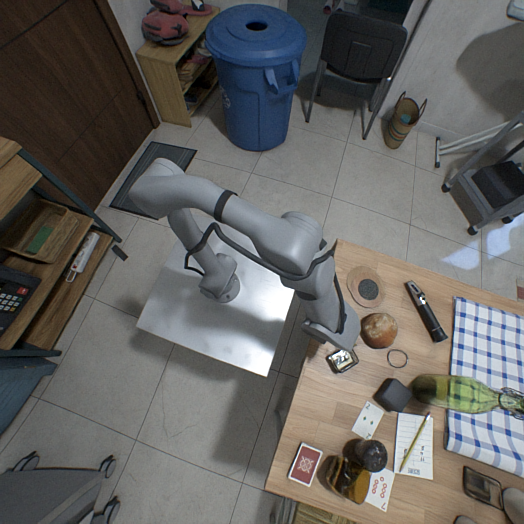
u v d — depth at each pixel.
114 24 1.318
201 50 1.868
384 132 2.054
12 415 1.113
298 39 1.256
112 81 1.414
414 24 1.553
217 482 1.151
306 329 0.515
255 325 0.757
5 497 0.911
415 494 0.571
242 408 1.285
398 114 1.973
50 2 1.079
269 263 0.332
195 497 1.123
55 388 1.252
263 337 0.747
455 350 0.691
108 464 1.100
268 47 1.201
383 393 0.616
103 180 1.613
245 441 1.228
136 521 1.082
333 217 1.713
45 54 1.093
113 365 1.314
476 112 1.808
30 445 1.162
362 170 1.878
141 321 0.740
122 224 1.618
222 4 1.713
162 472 1.152
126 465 1.152
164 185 0.315
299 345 1.416
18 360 1.143
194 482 1.145
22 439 1.169
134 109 1.650
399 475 0.584
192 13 1.654
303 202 1.742
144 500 1.108
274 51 1.200
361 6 2.843
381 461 0.511
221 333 0.744
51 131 1.191
